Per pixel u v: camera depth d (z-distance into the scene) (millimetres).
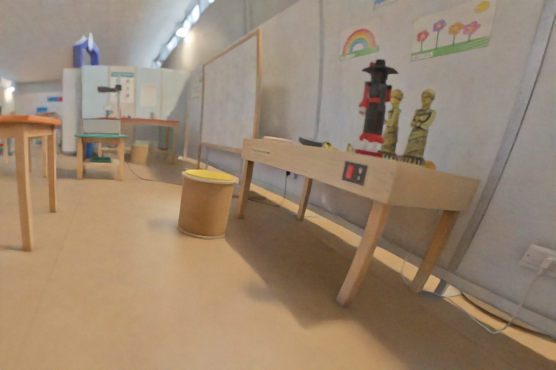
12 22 8481
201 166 3873
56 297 756
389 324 471
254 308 667
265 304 678
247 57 1746
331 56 1062
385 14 635
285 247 1059
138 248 1087
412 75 592
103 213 1531
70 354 543
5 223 1348
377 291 631
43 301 734
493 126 337
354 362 396
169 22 8364
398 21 586
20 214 988
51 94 7139
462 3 338
